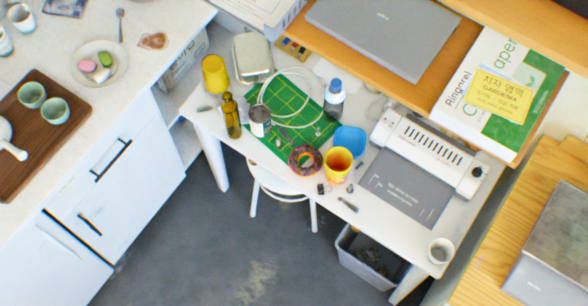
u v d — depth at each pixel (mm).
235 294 2404
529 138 1398
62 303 2141
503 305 1526
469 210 1773
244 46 1920
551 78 1403
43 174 1670
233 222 2523
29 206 1633
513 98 1378
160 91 2233
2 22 1871
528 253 1473
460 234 1744
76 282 2147
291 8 1463
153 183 2259
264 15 1519
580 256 1470
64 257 1966
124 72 1776
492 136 1342
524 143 1393
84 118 1709
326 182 1805
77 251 2023
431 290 2199
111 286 2414
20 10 1825
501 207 1639
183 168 2486
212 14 1904
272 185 2108
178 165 2374
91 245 2089
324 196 1787
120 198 2086
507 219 1616
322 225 2520
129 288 2411
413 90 1447
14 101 1755
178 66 2179
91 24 1870
